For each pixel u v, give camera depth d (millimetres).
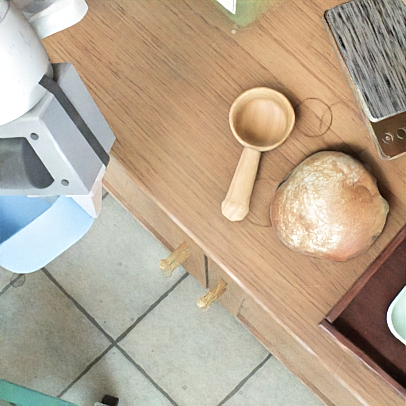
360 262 877
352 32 922
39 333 1644
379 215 847
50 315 1653
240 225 892
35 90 643
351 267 876
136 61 944
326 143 912
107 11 961
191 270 1483
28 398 1416
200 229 892
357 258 878
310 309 865
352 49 917
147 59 944
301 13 953
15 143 653
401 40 918
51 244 731
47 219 721
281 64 937
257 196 899
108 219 1701
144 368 1619
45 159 663
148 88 935
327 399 1455
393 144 893
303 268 877
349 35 922
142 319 1645
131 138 921
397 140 894
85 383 1615
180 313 1646
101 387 1612
